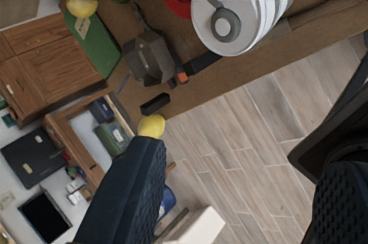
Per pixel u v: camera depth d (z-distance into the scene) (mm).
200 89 534
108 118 2471
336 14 308
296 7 335
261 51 401
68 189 2190
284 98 1398
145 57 561
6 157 2011
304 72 1253
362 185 79
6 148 2024
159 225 3694
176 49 520
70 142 2073
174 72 560
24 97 2006
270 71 409
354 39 1034
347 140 312
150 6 507
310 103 1315
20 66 2031
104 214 68
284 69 1313
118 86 755
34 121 2365
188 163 2409
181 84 537
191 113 1992
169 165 2560
